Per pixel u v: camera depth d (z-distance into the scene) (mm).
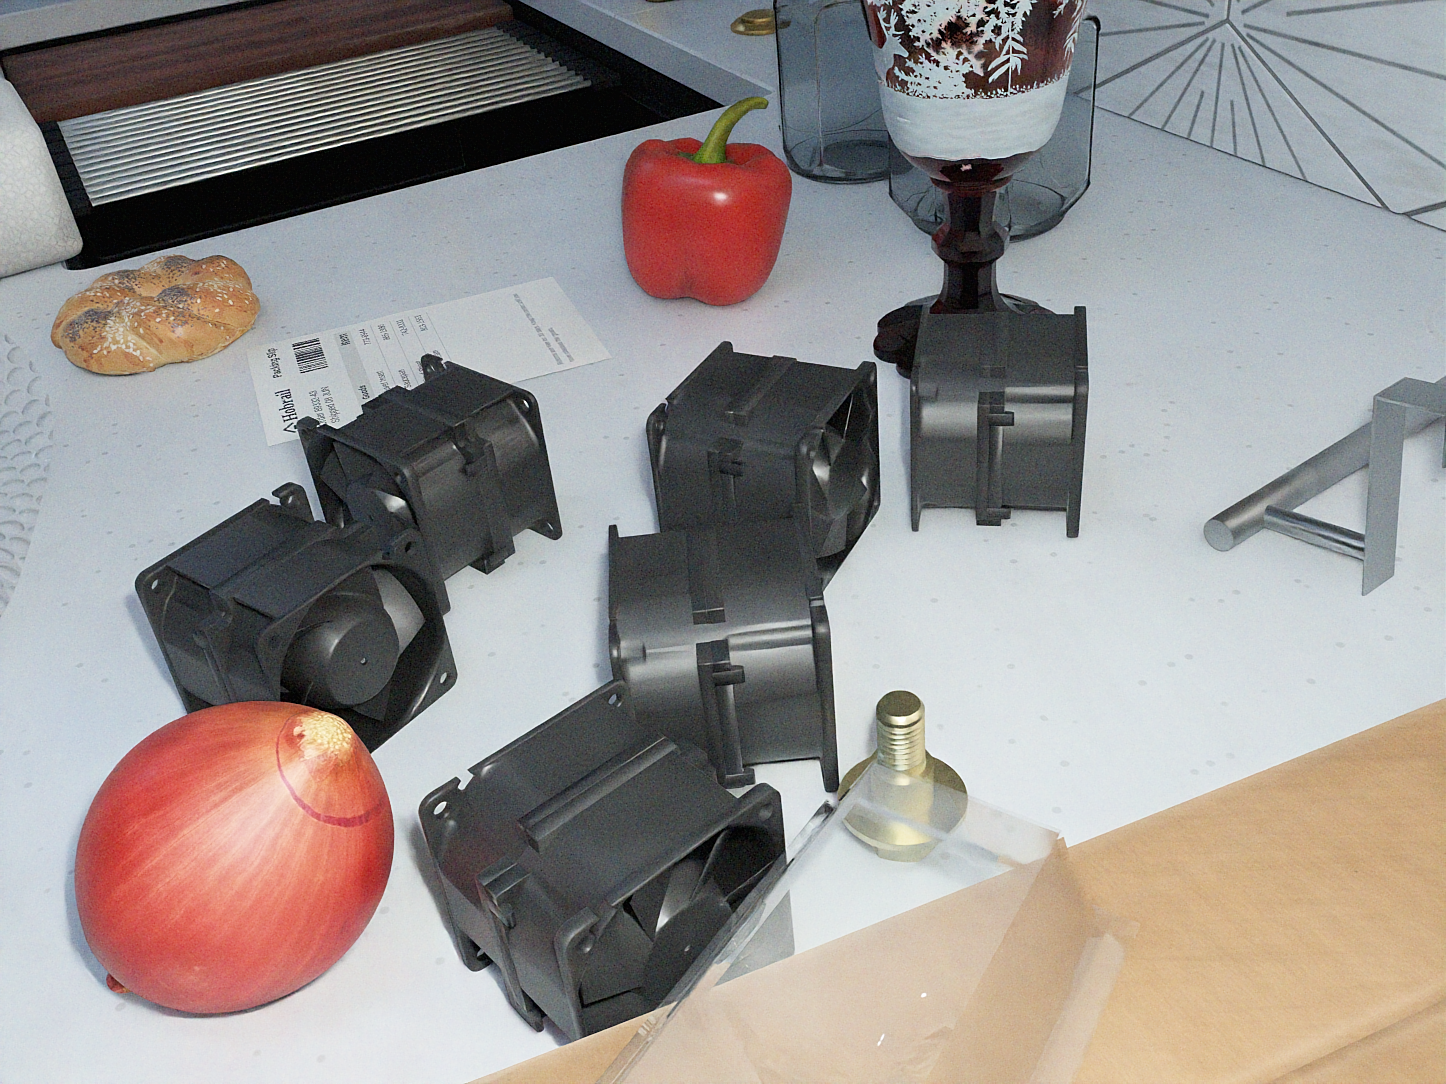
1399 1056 239
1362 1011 250
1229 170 723
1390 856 284
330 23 1304
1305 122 689
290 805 305
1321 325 577
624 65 1118
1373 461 409
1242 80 715
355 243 749
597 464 538
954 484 464
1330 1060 241
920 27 484
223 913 298
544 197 780
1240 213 677
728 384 455
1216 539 455
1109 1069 247
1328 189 692
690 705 359
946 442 455
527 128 1356
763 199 602
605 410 572
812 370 458
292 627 374
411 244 740
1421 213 649
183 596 399
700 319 634
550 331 637
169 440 585
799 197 746
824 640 349
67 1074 330
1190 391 543
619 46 1108
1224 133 738
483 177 816
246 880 299
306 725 312
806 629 359
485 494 459
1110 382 554
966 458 457
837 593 457
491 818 310
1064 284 630
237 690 390
